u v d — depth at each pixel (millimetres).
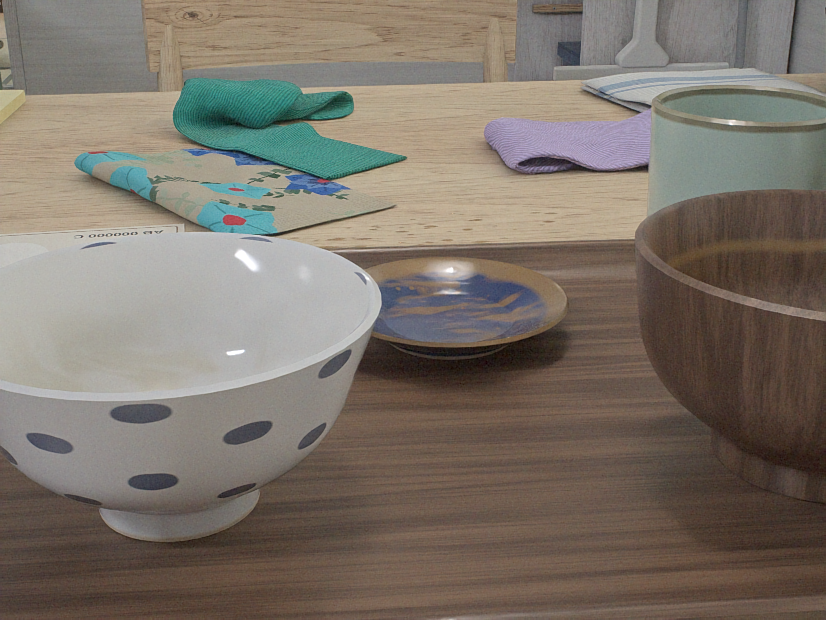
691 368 307
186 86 760
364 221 582
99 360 343
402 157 692
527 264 492
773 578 289
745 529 310
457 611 277
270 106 756
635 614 256
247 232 550
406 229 569
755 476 330
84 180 654
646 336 329
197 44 1221
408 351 416
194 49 1222
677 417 371
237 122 772
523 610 256
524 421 368
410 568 293
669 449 351
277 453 279
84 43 2048
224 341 353
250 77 2110
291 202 605
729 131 400
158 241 352
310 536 307
